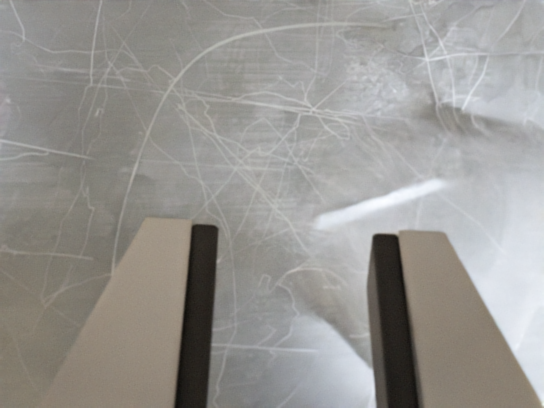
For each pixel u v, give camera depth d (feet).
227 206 1.005
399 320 0.319
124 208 0.978
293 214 1.024
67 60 0.950
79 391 0.285
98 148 0.966
